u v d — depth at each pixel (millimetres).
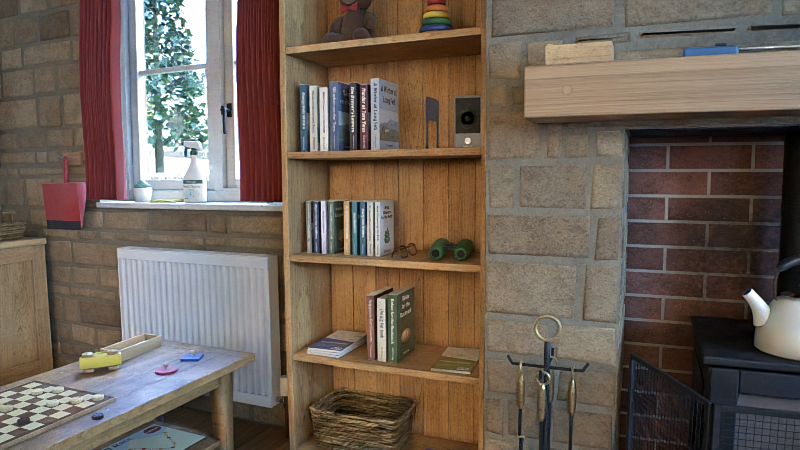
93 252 2738
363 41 1790
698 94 1216
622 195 1442
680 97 1230
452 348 2016
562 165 1491
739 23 1309
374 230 1911
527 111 1358
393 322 1877
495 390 1610
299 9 1965
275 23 2134
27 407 1506
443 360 1886
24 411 1480
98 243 2723
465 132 1761
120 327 2713
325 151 1874
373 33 1952
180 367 1885
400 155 1776
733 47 1237
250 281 2265
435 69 1994
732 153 1618
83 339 2819
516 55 1509
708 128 1359
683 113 1244
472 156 1810
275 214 2319
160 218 2553
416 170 2053
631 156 1723
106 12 2466
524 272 1551
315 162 2094
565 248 1504
